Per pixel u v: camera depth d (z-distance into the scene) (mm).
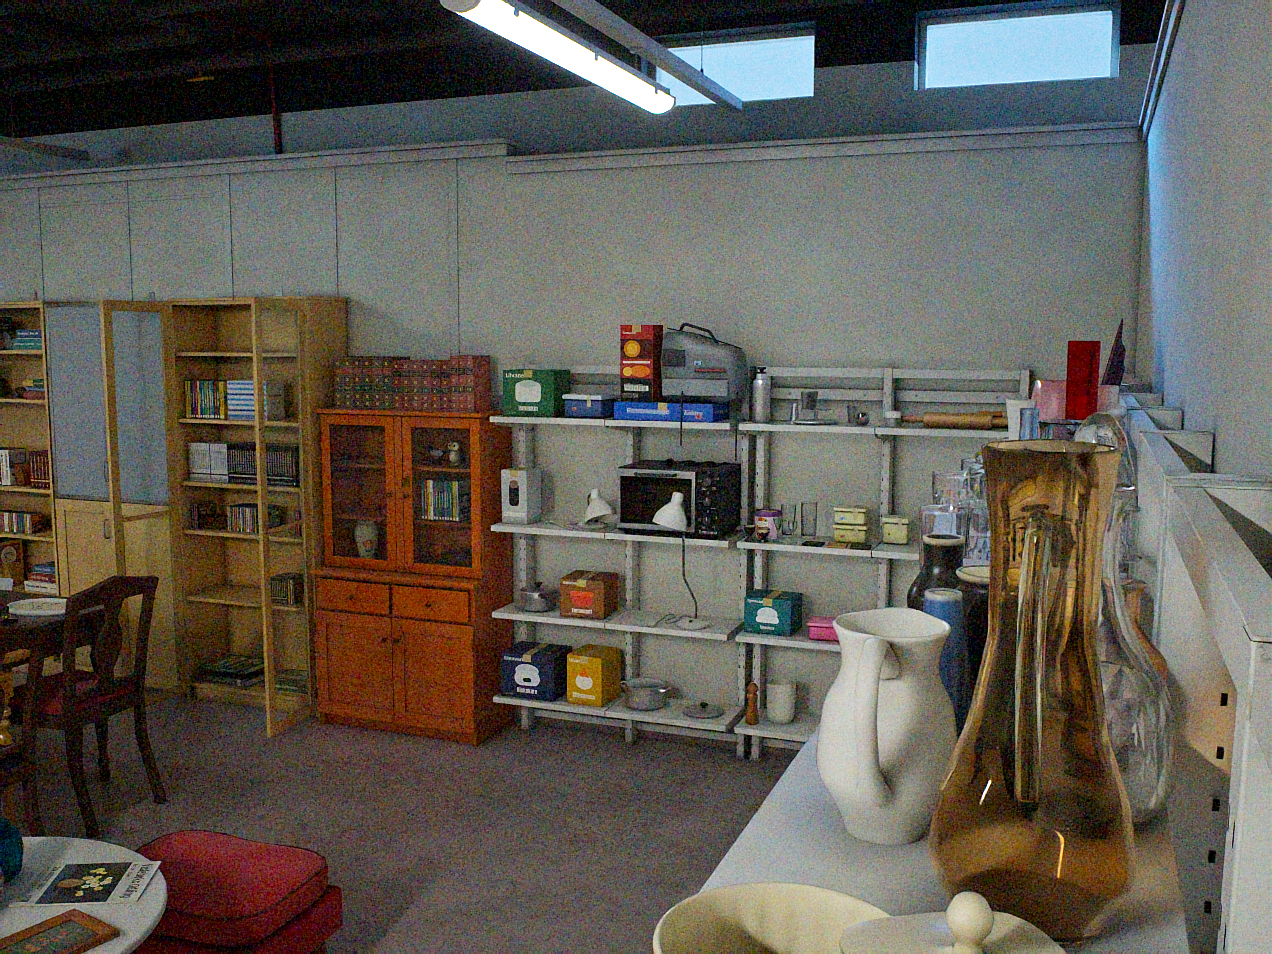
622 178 5182
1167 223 2909
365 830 4417
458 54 6007
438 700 5373
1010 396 4668
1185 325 2225
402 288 5655
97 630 4791
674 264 5140
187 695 6019
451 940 3607
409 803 4677
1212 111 1865
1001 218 4624
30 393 6286
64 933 2511
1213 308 1729
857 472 4950
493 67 5944
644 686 5247
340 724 5633
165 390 5755
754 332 5044
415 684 5409
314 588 5645
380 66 6181
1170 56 3054
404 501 5414
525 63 5877
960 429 4446
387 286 5684
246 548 6159
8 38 6135
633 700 5099
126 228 6235
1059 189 4533
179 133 6710
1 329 6323
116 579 4374
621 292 5246
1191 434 1633
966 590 978
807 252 4921
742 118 5508
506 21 3127
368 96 6228
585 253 5287
